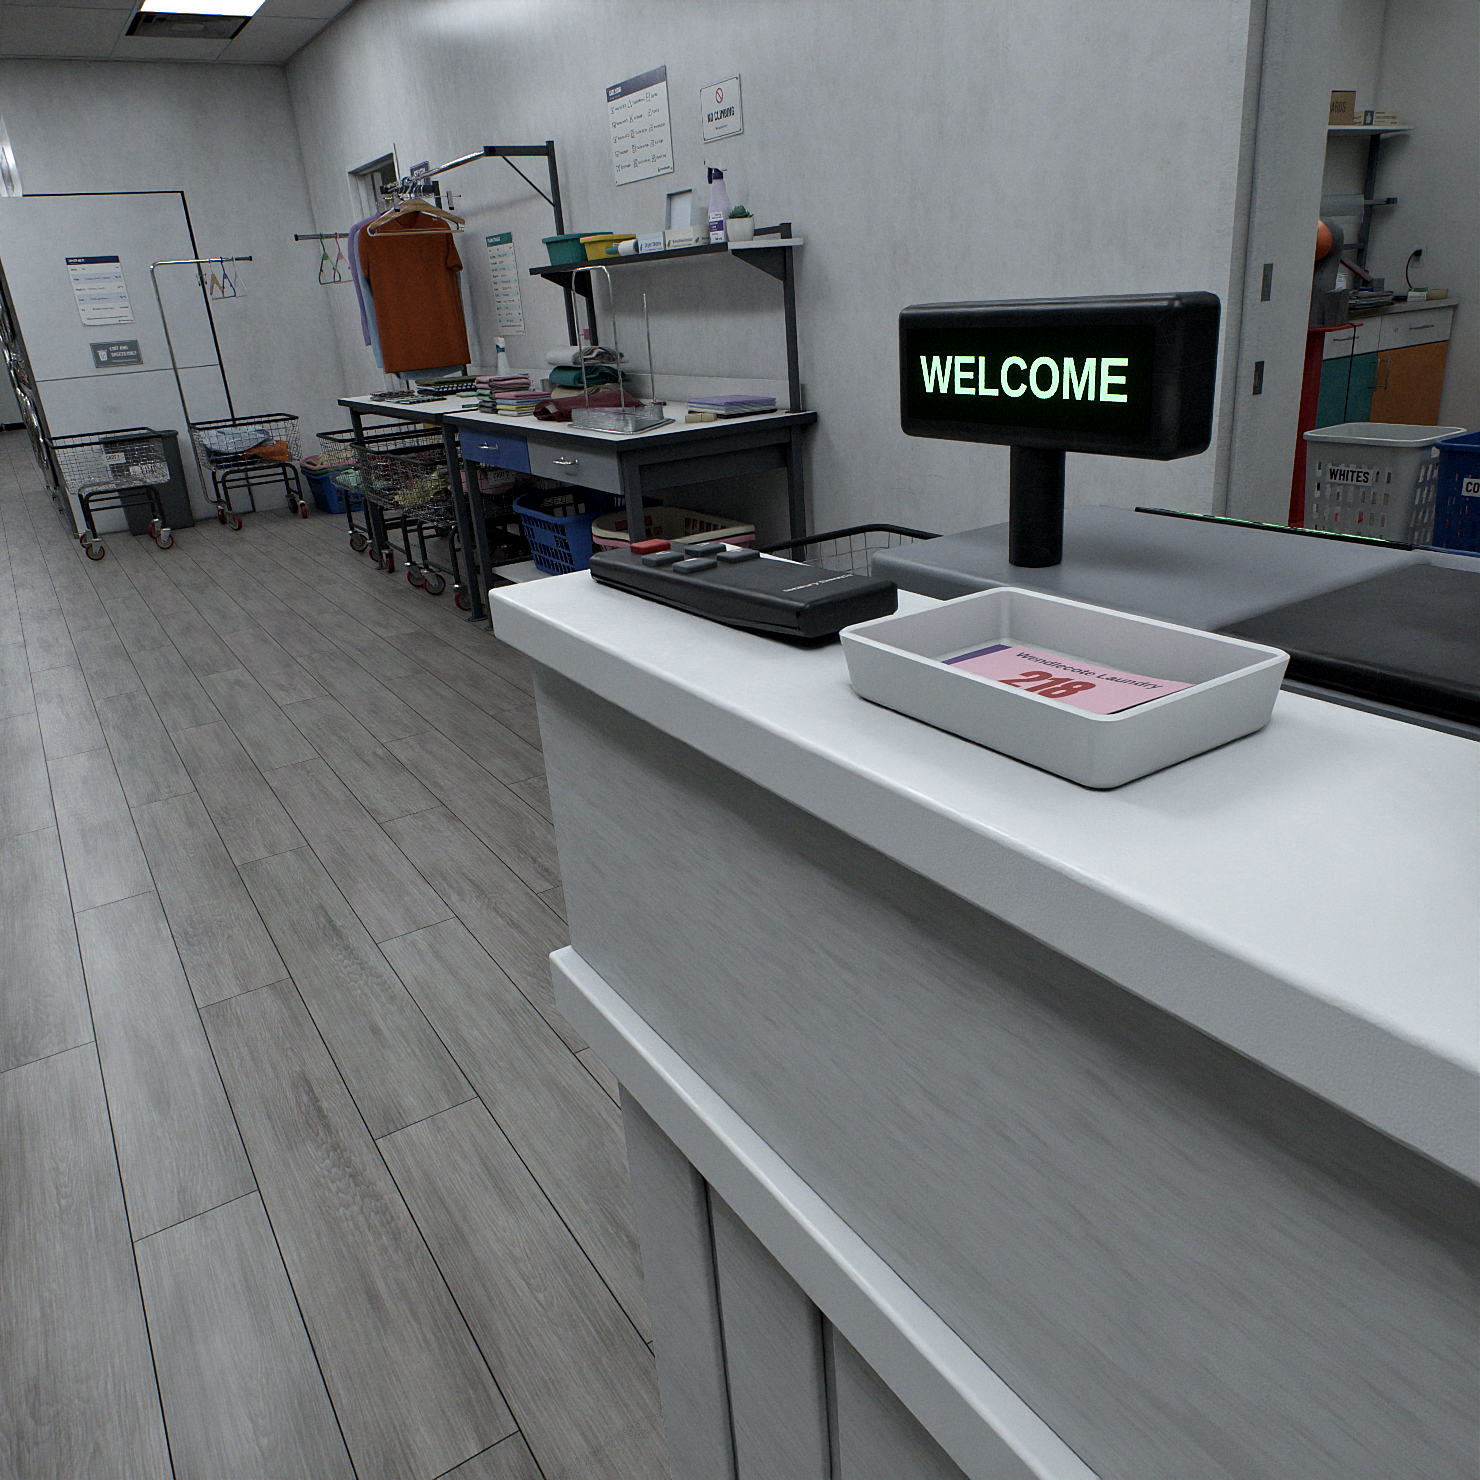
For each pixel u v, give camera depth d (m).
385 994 2.260
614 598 0.508
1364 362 5.966
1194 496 2.526
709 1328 0.611
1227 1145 0.254
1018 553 0.514
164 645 4.876
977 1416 0.354
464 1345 1.483
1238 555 0.507
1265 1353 0.261
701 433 3.391
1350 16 6.074
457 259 5.584
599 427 3.517
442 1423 1.382
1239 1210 0.256
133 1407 1.433
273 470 8.114
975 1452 0.361
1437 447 3.767
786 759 0.346
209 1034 2.176
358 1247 1.652
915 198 3.010
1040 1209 0.319
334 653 4.569
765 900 0.412
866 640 0.348
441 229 5.502
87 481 7.131
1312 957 0.215
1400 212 6.400
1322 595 0.440
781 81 3.344
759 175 3.544
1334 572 0.470
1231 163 2.254
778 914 0.406
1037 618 0.383
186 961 2.432
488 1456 1.338
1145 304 0.425
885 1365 0.398
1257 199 2.279
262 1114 1.945
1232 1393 0.273
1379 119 6.030
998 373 0.493
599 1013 0.567
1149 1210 0.282
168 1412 1.423
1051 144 2.608
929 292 3.054
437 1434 1.369
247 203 7.585
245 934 2.521
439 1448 1.352
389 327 5.502
